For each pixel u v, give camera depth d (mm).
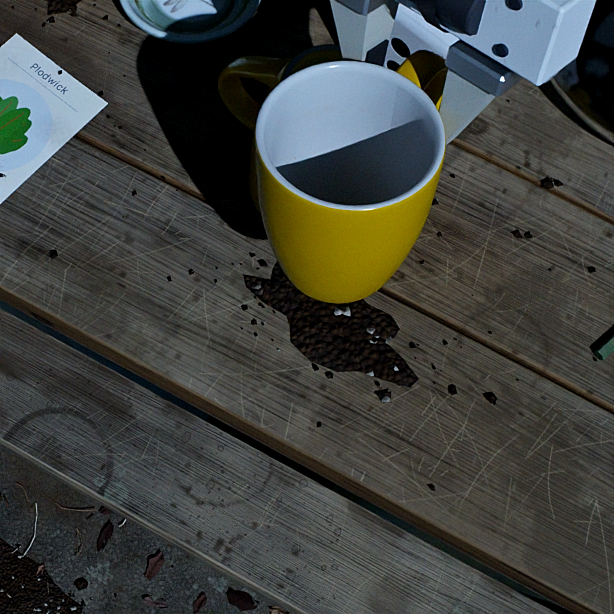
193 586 1522
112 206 807
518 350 760
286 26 852
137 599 1519
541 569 712
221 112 828
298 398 756
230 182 810
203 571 1528
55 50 851
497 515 725
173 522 1244
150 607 1515
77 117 829
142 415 1285
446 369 758
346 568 1220
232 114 828
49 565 1539
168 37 823
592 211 795
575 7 520
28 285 790
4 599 1521
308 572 1220
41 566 1535
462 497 729
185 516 1246
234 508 1247
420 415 748
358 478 737
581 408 745
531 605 1198
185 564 1532
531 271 779
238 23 825
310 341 765
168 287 785
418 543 1225
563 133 814
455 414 748
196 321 776
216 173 812
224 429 1522
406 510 731
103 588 1526
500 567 725
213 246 794
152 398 1291
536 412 746
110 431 1281
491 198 798
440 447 741
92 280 789
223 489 1254
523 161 807
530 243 785
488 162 808
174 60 845
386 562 1220
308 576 1219
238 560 1228
